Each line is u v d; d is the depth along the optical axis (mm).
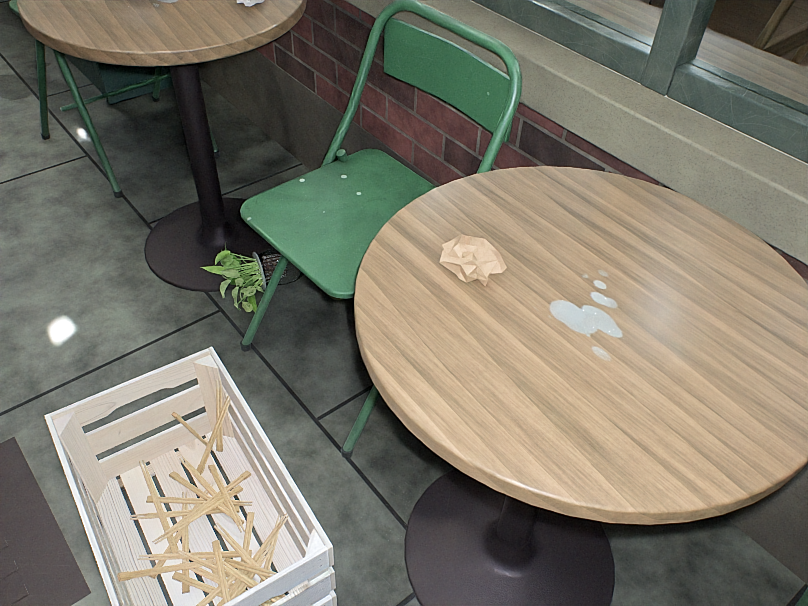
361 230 1402
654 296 908
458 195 1050
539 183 1078
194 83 1680
